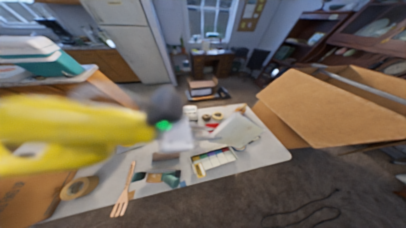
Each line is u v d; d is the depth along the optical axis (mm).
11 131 72
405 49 806
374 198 991
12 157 124
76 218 825
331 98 390
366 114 324
